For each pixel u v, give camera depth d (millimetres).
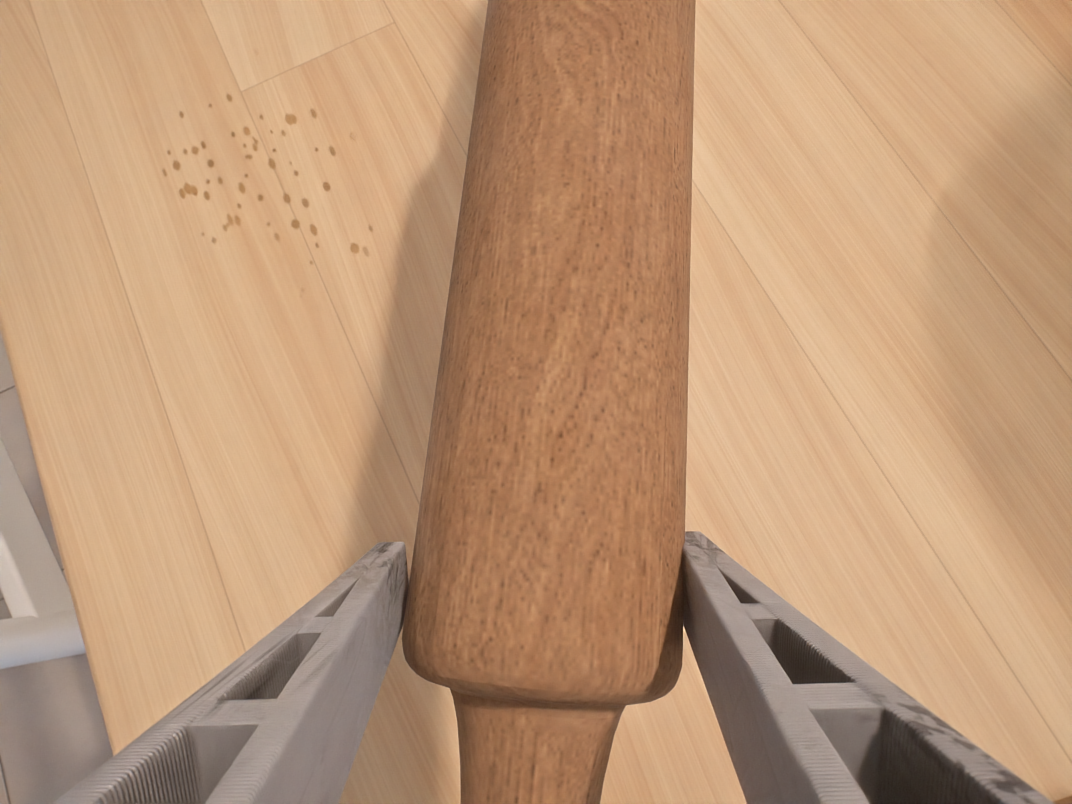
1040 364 247
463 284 96
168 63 316
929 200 268
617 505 80
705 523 242
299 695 58
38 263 293
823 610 231
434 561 83
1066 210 262
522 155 95
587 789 81
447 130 294
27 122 314
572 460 80
